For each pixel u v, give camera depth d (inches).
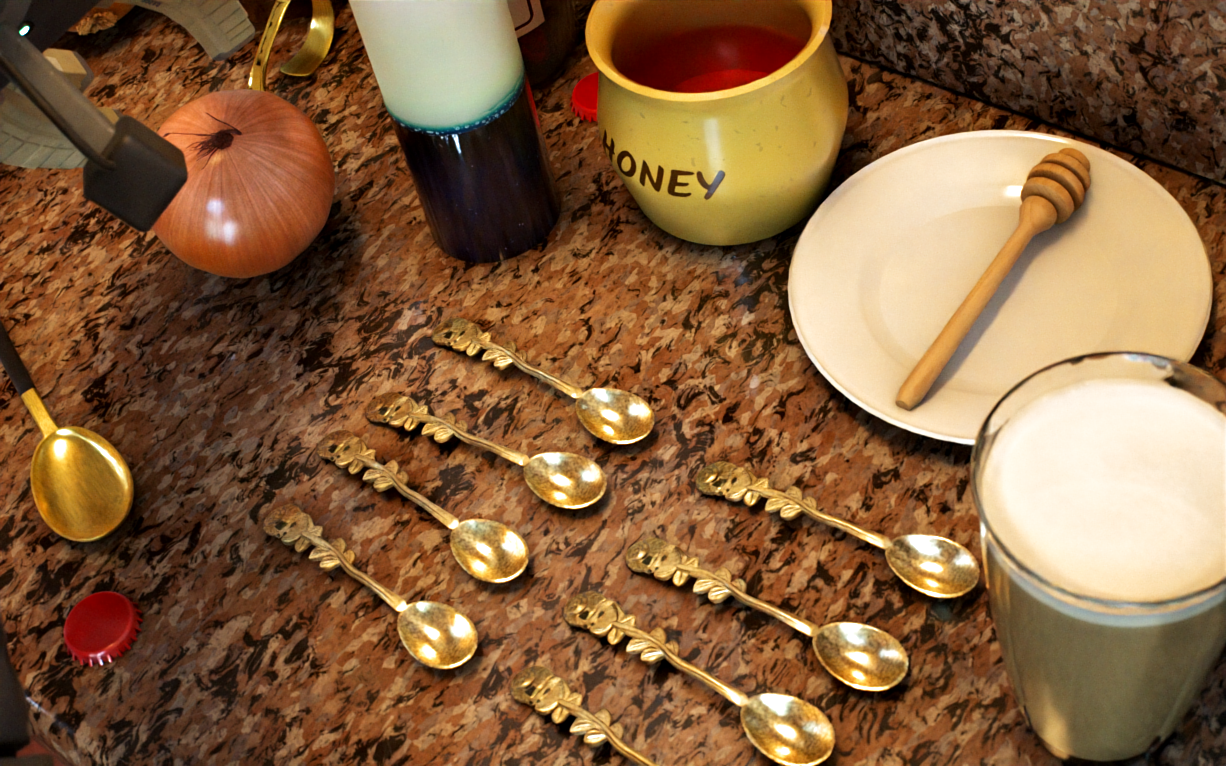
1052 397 18.67
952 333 24.51
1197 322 24.20
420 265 28.30
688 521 24.18
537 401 26.03
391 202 29.40
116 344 28.29
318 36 32.45
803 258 26.21
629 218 28.22
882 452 24.40
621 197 28.57
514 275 27.81
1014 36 27.01
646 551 23.79
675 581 23.28
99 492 26.18
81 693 23.89
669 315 26.72
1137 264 25.35
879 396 24.32
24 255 30.13
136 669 24.02
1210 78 25.10
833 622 22.75
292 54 32.55
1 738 14.20
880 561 23.24
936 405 24.16
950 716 21.58
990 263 25.99
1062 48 26.55
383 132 30.62
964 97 28.81
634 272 27.42
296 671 23.59
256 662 23.79
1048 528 17.72
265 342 27.75
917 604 22.72
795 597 23.10
